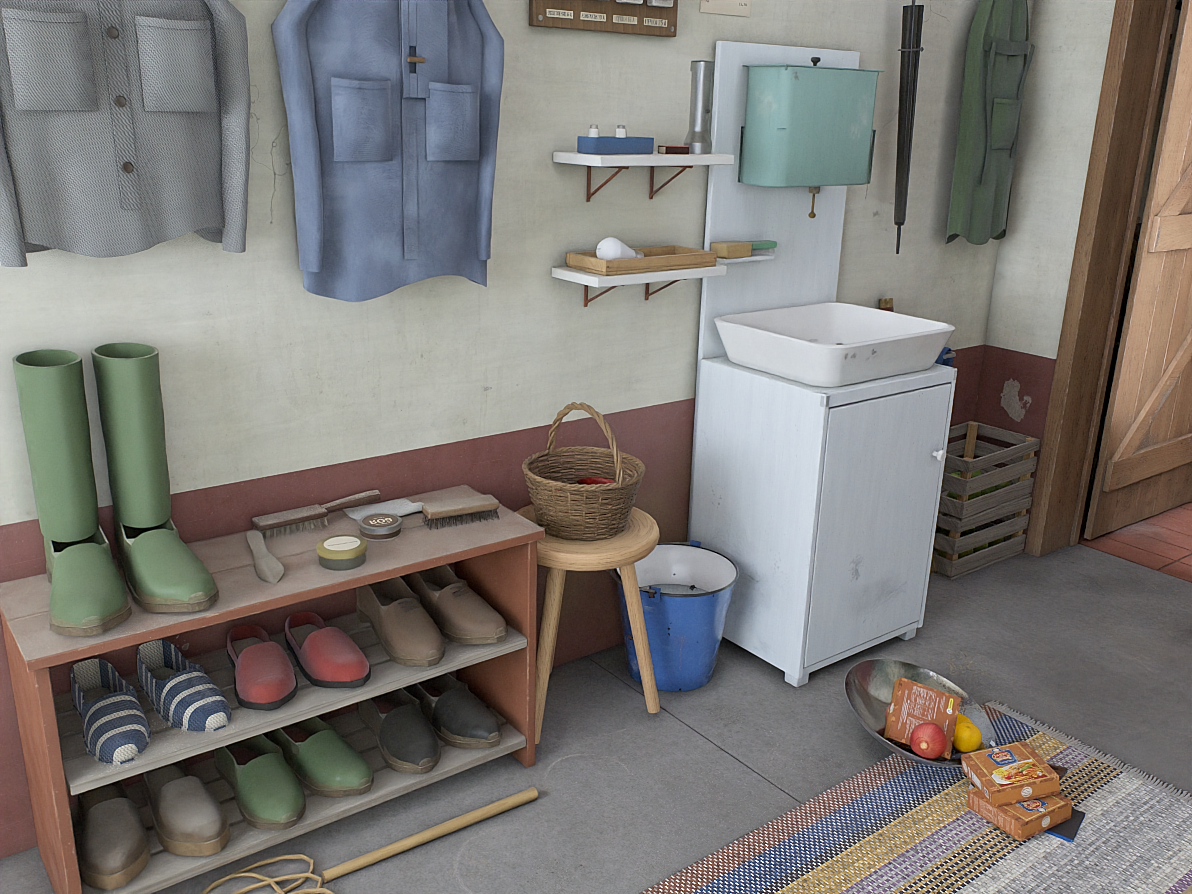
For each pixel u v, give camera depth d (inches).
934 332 93.64
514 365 86.72
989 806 77.56
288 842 74.19
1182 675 100.05
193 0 61.95
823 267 104.97
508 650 78.77
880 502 95.52
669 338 96.29
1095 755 86.68
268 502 76.79
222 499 74.62
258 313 72.67
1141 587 118.70
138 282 67.44
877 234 110.10
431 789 80.35
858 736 88.77
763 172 91.93
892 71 104.93
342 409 78.40
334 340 76.58
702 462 100.49
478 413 85.82
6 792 70.87
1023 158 119.67
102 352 66.16
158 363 65.10
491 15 77.32
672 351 96.94
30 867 71.09
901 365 93.36
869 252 110.08
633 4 83.65
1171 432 136.31
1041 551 125.92
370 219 71.09
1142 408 129.54
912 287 116.03
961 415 128.53
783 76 88.68
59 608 60.06
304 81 66.19
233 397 73.16
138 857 66.34
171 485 72.16
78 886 63.15
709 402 98.30
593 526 81.83
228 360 72.27
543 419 90.00
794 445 90.61
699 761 84.75
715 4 89.35
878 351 89.91
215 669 74.15
